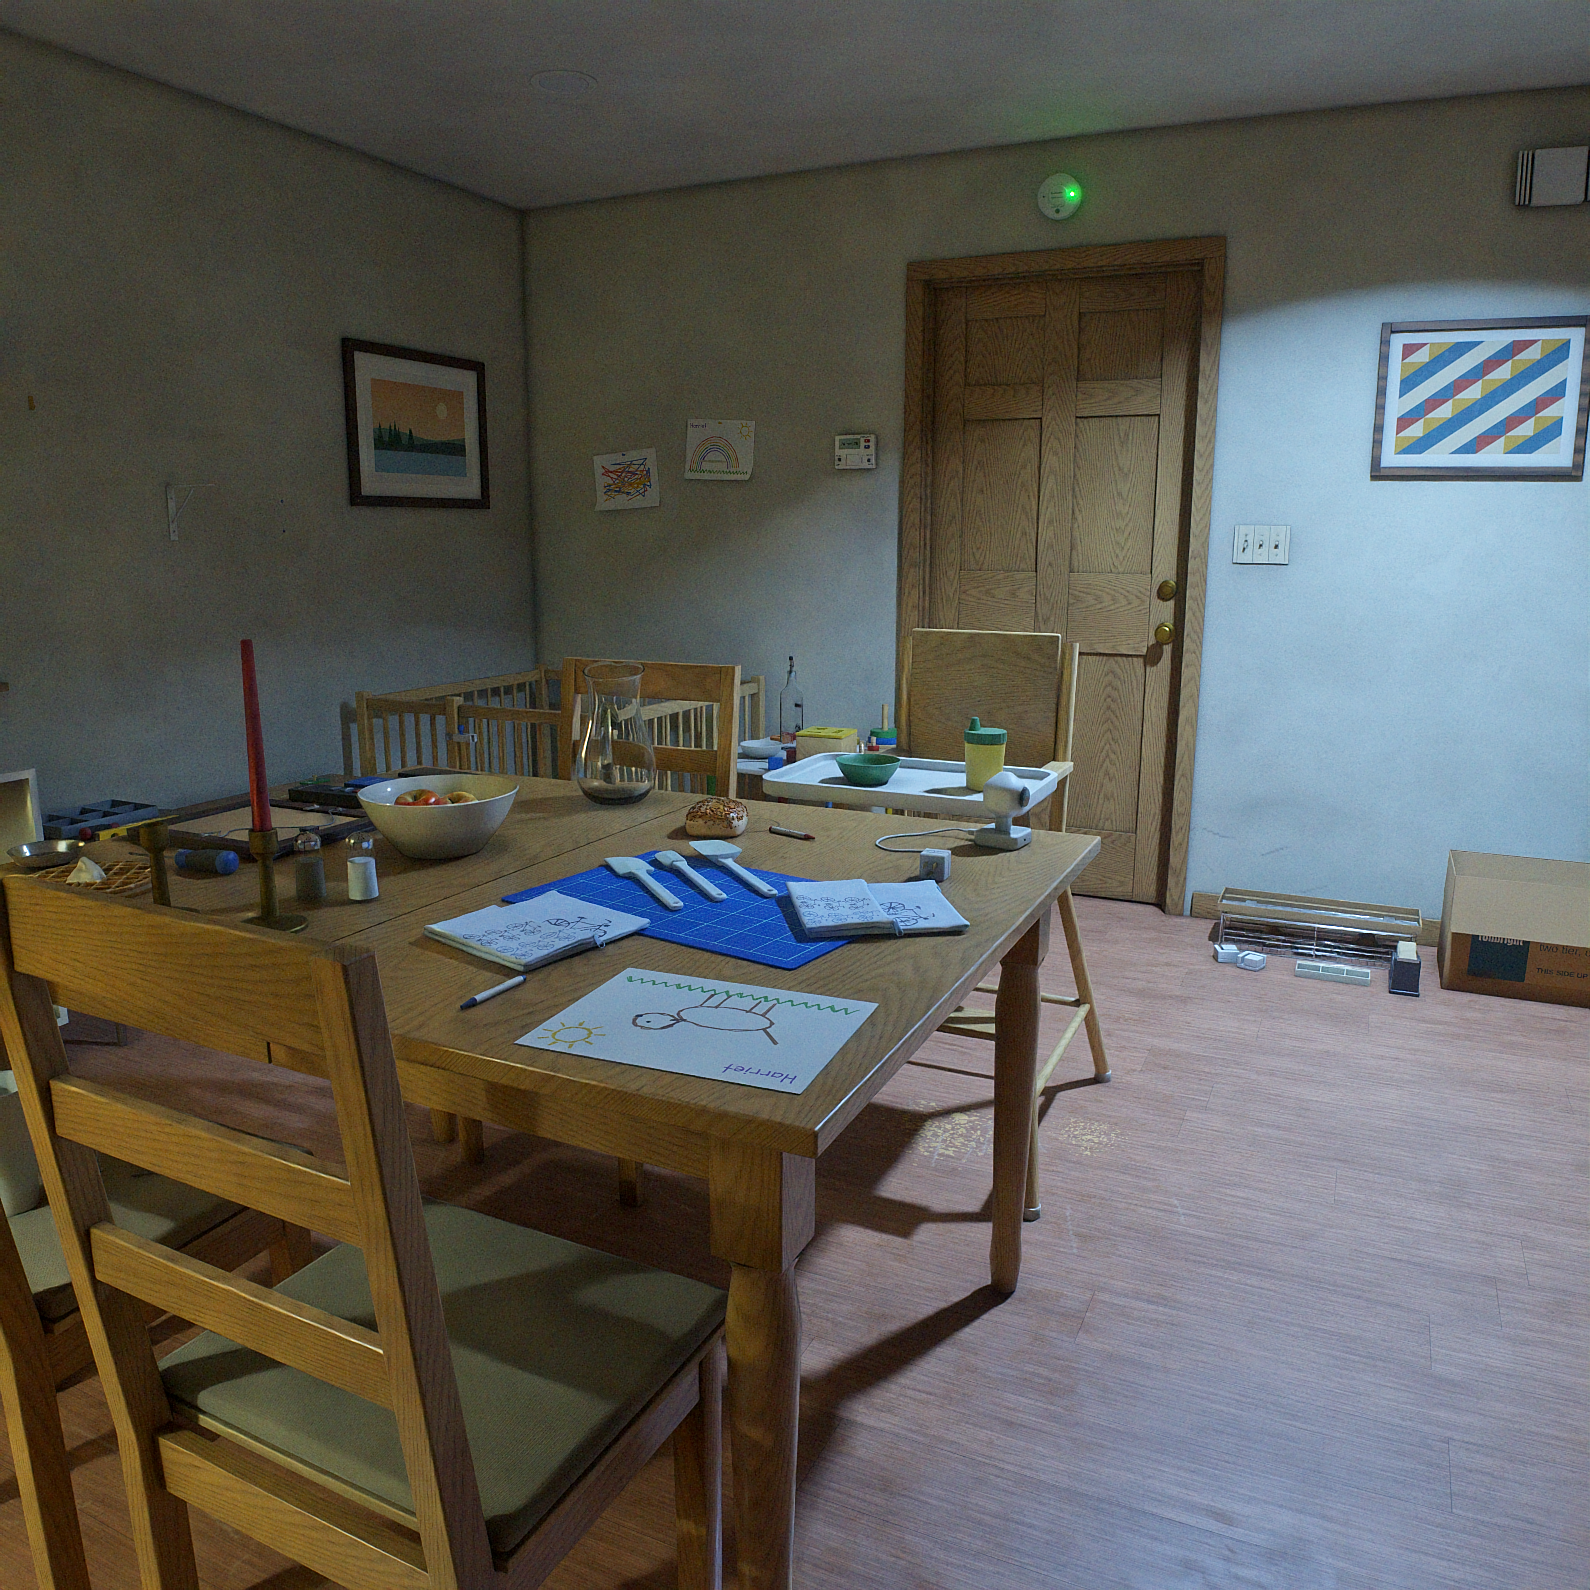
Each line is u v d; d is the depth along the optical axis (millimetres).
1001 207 3843
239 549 3594
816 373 4213
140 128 3151
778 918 1471
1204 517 3746
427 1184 2325
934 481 4173
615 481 4634
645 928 1432
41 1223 1329
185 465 3397
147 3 2696
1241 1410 1709
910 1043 1137
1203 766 3904
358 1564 964
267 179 3538
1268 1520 1507
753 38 2978
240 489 3575
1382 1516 1507
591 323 4553
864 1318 1929
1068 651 2498
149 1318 1314
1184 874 3979
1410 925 3464
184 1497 1065
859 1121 2593
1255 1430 1669
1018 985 1867
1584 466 3300
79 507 3122
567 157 3938
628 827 1941
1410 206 3360
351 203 3838
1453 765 3588
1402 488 3509
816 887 1545
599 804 2107
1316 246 3483
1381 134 3355
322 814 1965
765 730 4560
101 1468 1576
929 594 4256
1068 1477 1588
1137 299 3782
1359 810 3726
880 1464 1614
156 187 3216
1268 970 3498
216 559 3524
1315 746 3747
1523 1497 1529
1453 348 3378
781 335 4242
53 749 3122
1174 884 3999
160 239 3246
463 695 4423
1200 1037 3027
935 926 1419
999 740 2140
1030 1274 2045
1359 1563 1435
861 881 1565
